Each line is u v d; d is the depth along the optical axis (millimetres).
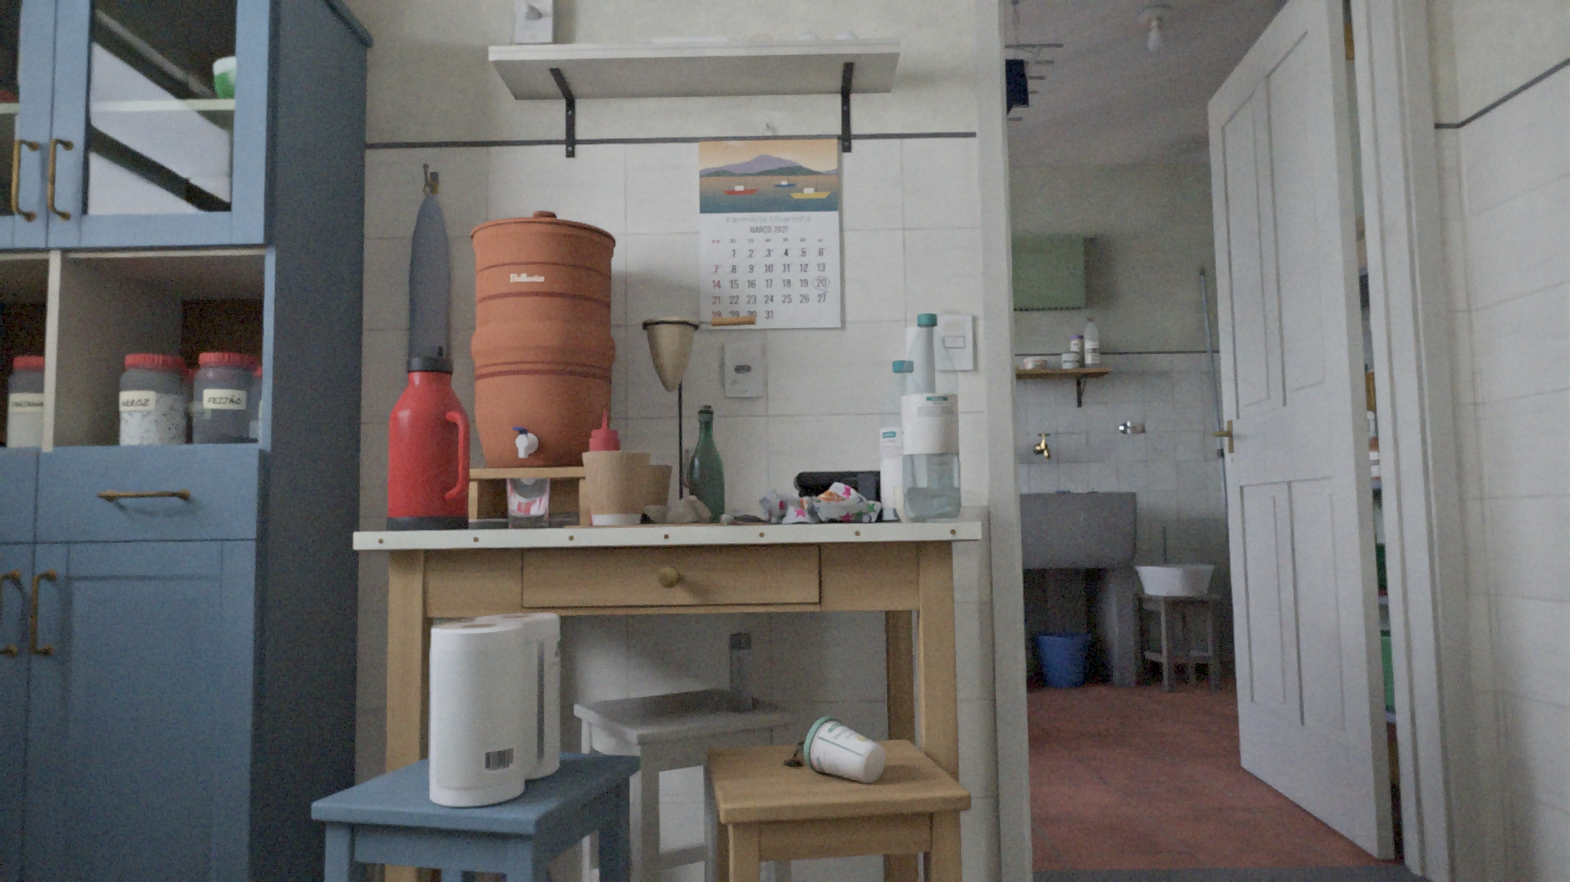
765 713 1694
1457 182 2143
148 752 1689
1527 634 1980
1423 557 2098
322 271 1952
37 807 1682
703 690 1936
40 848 1677
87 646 1704
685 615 2083
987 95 2153
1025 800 2049
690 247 2143
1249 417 2904
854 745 1231
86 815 1682
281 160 1801
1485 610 2073
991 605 2080
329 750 1948
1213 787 2832
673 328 1962
